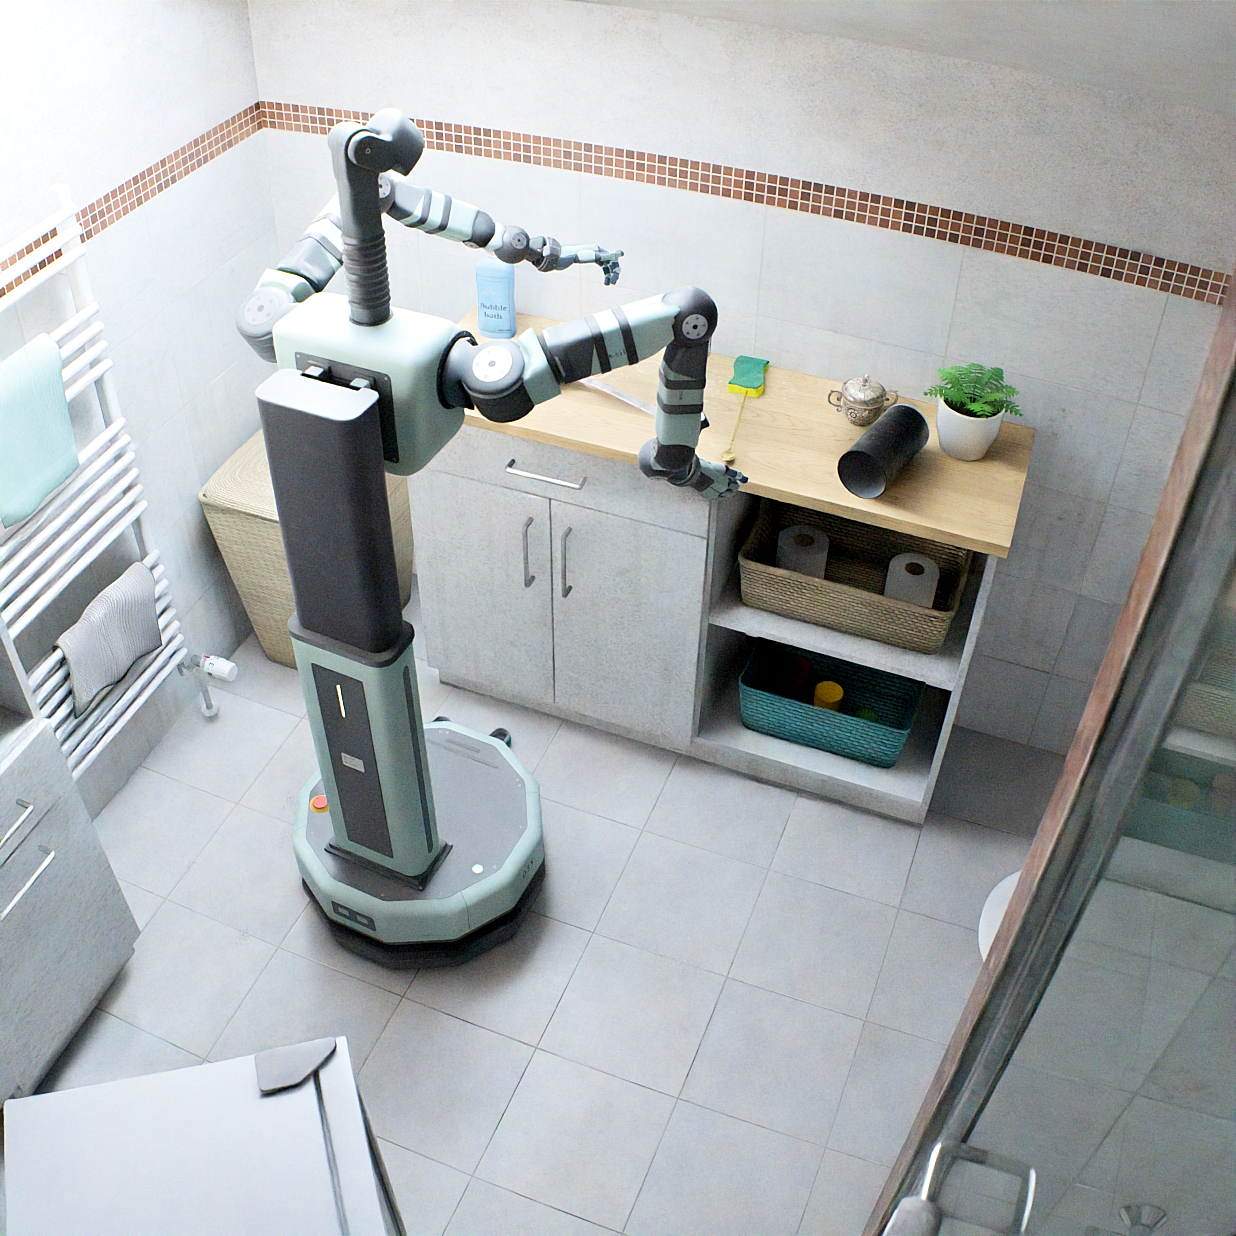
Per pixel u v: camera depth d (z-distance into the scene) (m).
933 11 1.897
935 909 2.729
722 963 2.626
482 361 1.859
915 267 2.432
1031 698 2.996
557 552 2.714
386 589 2.018
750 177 2.442
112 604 2.590
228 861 2.789
